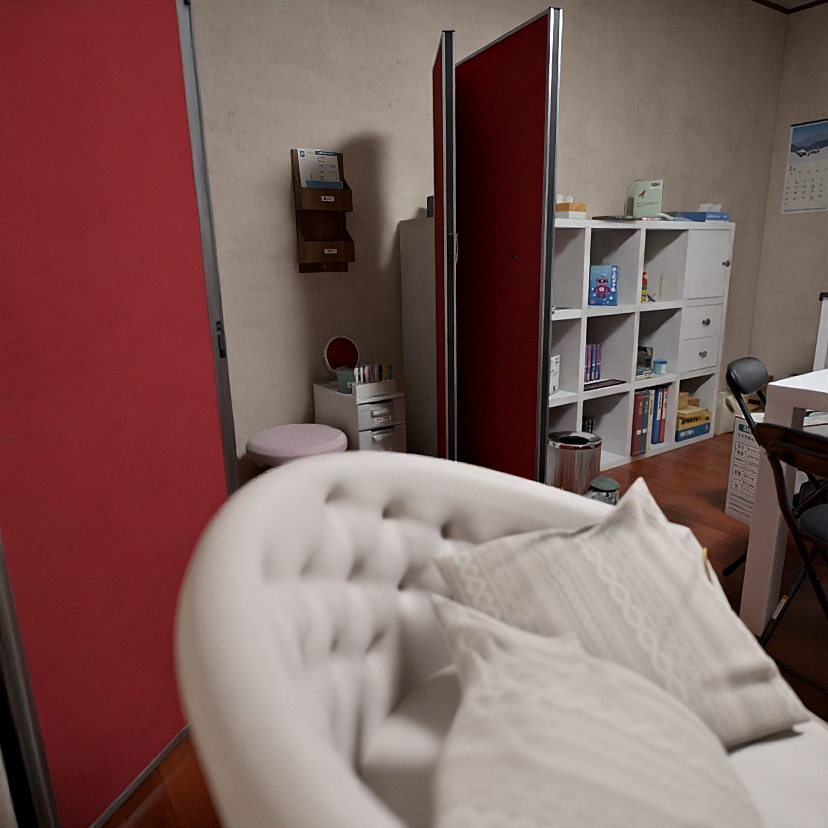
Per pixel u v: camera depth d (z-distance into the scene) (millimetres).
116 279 1098
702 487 2785
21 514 951
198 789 1244
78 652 1069
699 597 887
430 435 2511
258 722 436
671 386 3255
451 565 896
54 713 1030
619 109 3037
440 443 2245
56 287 984
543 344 1779
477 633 709
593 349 3050
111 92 1062
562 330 2828
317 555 783
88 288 1042
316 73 2163
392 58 2312
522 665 669
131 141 1111
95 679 1109
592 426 3178
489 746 530
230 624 508
